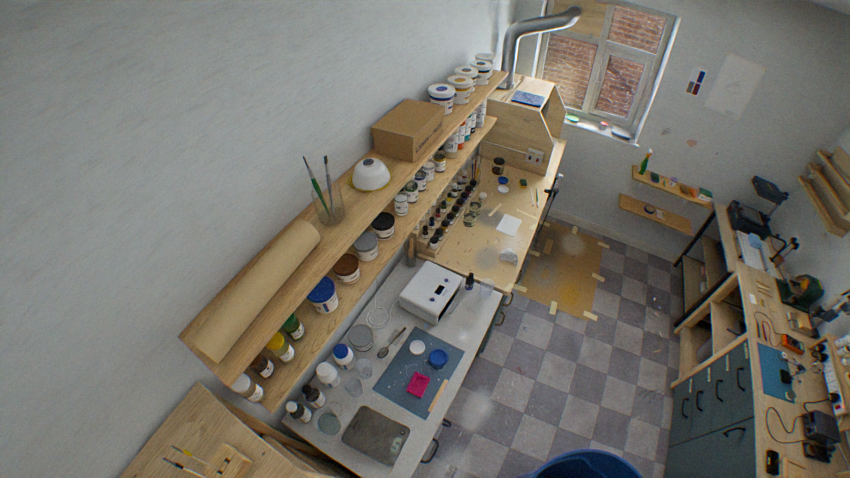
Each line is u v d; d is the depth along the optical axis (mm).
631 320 2332
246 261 786
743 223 1838
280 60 659
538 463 1677
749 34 1354
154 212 516
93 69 334
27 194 301
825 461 752
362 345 1290
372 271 1141
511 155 2220
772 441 878
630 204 2516
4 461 294
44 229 334
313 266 781
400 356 1342
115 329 485
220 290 730
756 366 1128
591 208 2887
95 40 320
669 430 1698
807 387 997
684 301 2229
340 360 1234
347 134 989
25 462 326
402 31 1028
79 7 281
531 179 2170
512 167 2265
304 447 1318
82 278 408
